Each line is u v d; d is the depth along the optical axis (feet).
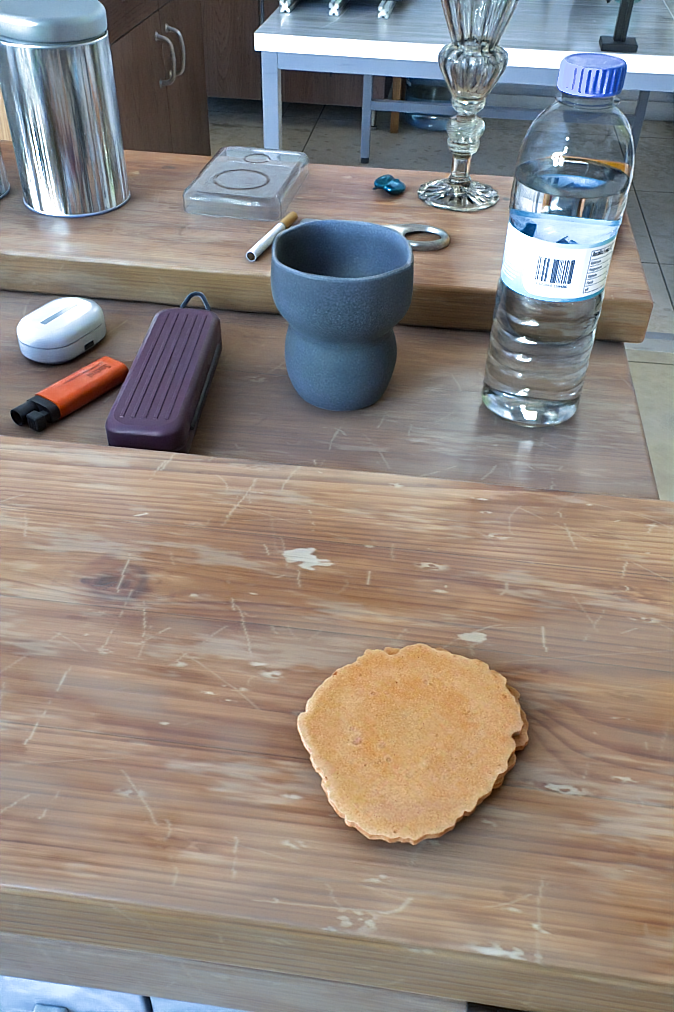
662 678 1.213
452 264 2.216
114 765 1.090
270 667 1.212
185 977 1.047
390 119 12.215
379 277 1.683
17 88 2.199
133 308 2.245
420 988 0.985
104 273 2.216
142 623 1.269
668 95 12.186
